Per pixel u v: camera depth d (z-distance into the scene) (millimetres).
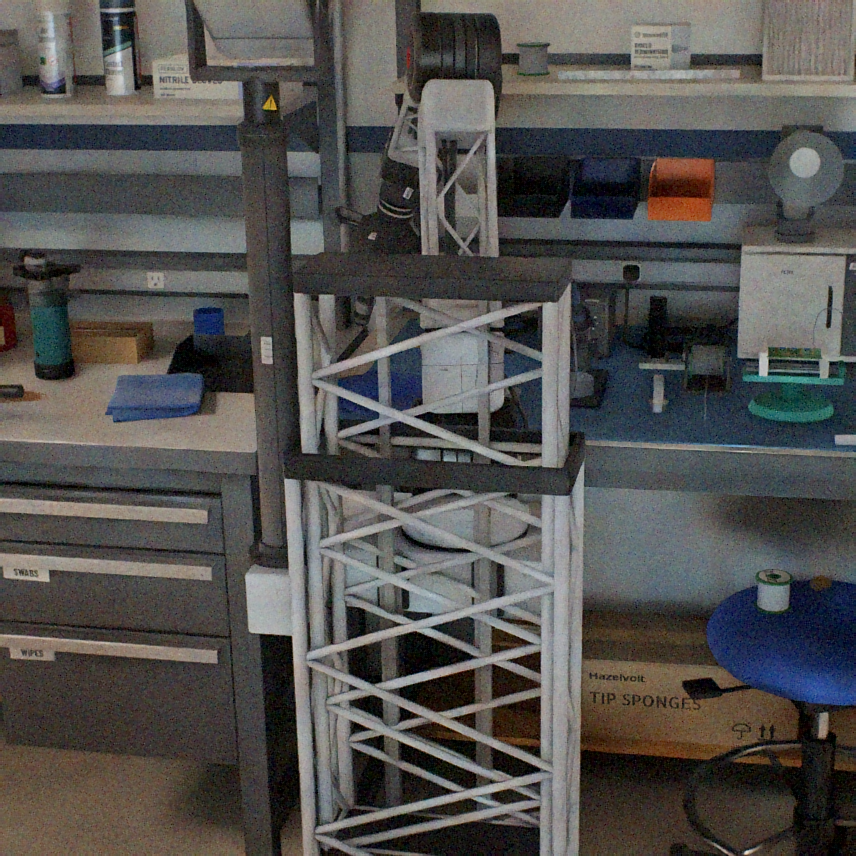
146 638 2630
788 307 2646
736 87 2598
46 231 3213
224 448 2468
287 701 3447
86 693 2688
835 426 2379
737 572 3161
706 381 2577
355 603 2002
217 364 2889
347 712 1947
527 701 3081
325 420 1931
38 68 3108
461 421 1972
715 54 2850
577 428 2393
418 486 1807
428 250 2028
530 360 2736
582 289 2828
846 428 2369
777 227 2769
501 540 1992
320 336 1866
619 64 2888
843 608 2505
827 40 2602
